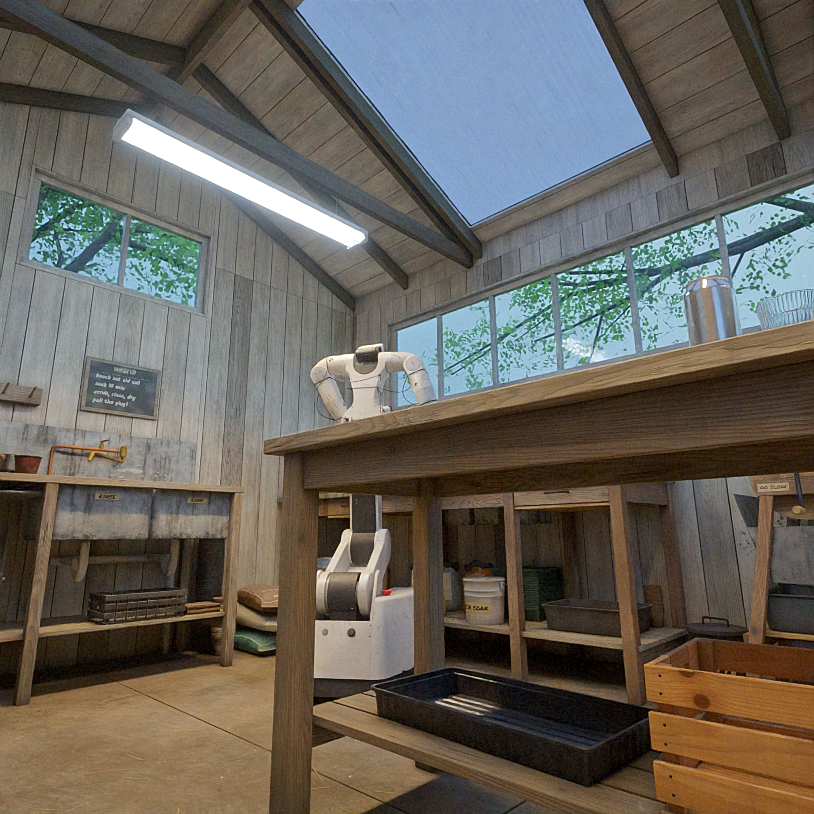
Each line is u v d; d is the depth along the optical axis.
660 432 0.768
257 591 3.115
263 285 3.953
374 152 3.232
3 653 2.561
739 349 0.677
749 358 0.668
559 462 0.872
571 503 2.334
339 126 3.259
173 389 3.351
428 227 3.721
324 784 1.398
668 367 0.731
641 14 2.404
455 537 3.468
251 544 3.553
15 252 2.865
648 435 0.779
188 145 2.258
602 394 0.815
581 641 2.209
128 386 3.150
